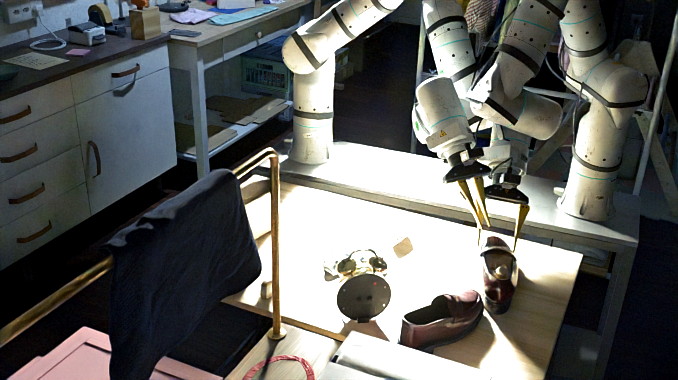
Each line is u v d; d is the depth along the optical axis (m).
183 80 4.174
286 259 1.757
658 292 2.946
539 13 1.627
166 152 3.405
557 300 1.636
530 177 2.206
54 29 3.214
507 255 1.654
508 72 1.654
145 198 3.546
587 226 1.941
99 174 2.973
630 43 3.980
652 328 2.728
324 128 2.217
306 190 2.093
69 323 2.651
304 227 1.900
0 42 2.969
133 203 3.496
